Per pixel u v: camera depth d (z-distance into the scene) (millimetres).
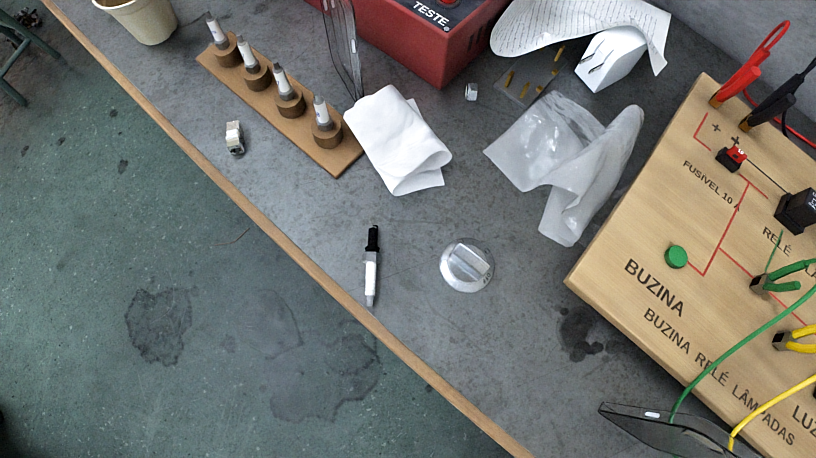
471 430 1151
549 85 473
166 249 1321
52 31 1659
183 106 465
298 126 444
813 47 413
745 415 318
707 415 355
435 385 373
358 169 437
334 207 423
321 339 1234
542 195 428
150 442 1127
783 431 312
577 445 350
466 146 446
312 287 1284
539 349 379
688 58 493
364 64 481
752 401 321
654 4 524
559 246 410
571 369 373
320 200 426
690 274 360
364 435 1147
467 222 418
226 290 1279
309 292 1279
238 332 1238
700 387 327
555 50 491
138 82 478
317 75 476
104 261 1306
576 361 375
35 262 1303
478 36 440
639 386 366
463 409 366
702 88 429
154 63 487
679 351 338
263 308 1262
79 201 1378
